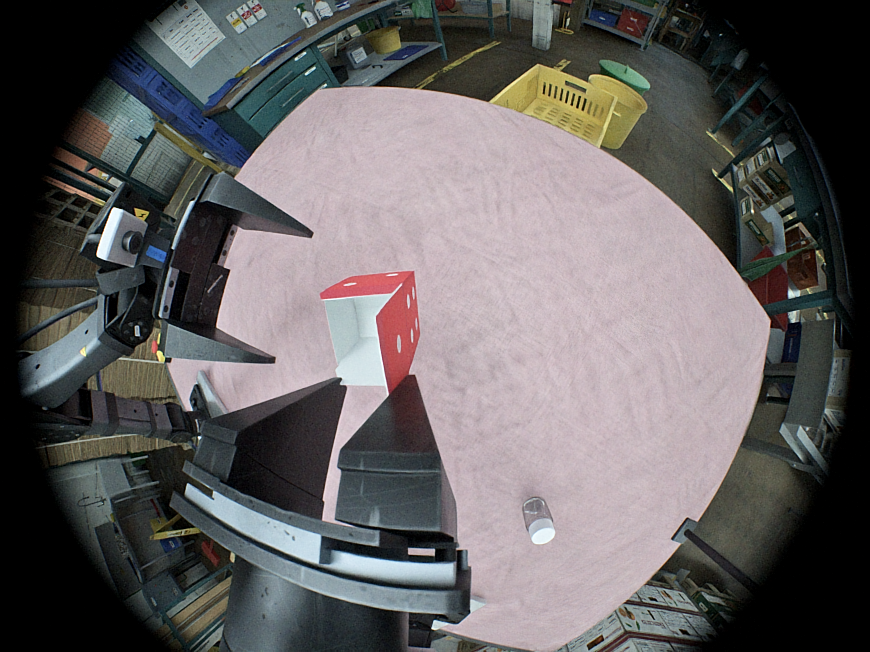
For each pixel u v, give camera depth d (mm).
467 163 401
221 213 142
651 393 298
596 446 306
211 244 151
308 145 489
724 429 235
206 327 156
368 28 1824
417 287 384
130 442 636
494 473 328
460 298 371
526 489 316
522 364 344
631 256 332
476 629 257
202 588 885
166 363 518
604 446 303
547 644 205
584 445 310
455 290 374
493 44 1393
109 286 81
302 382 397
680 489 244
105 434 113
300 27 672
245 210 135
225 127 864
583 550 270
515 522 308
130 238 69
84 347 73
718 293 280
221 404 421
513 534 304
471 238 380
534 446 325
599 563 252
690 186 918
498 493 322
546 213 366
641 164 1009
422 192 406
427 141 424
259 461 68
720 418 244
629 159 1028
